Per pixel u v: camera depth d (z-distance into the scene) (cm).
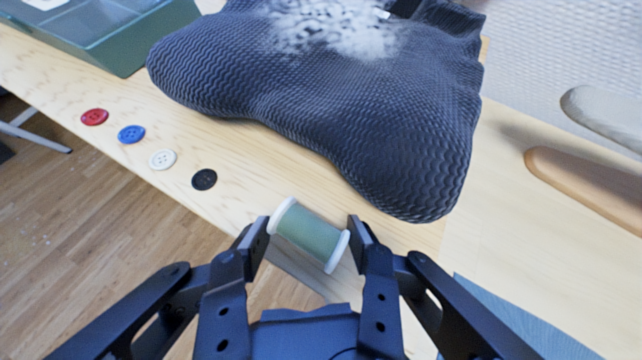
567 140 29.3
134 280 75.9
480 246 21.4
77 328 68.5
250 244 8.3
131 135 14.7
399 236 13.3
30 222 81.5
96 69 17.5
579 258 21.7
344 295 11.6
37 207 84.2
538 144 28.5
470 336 5.1
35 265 75.3
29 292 71.7
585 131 29.9
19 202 84.4
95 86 16.7
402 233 13.4
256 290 77.7
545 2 21.3
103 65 15.7
